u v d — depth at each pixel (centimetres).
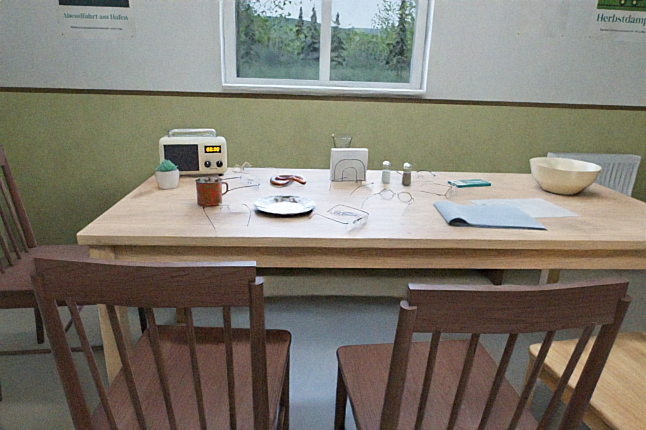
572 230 135.2
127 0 243.5
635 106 278.2
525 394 80.9
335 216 140.5
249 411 100.5
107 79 256.4
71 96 258.2
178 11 247.2
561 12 257.9
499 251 131.7
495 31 259.6
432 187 179.0
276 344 125.1
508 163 285.5
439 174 201.7
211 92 261.8
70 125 263.3
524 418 101.1
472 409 103.4
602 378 115.3
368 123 272.6
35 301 152.1
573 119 278.7
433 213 146.7
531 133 280.1
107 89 258.1
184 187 166.9
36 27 245.7
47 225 281.9
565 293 70.5
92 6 243.5
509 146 282.0
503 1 254.6
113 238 119.8
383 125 273.5
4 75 252.6
